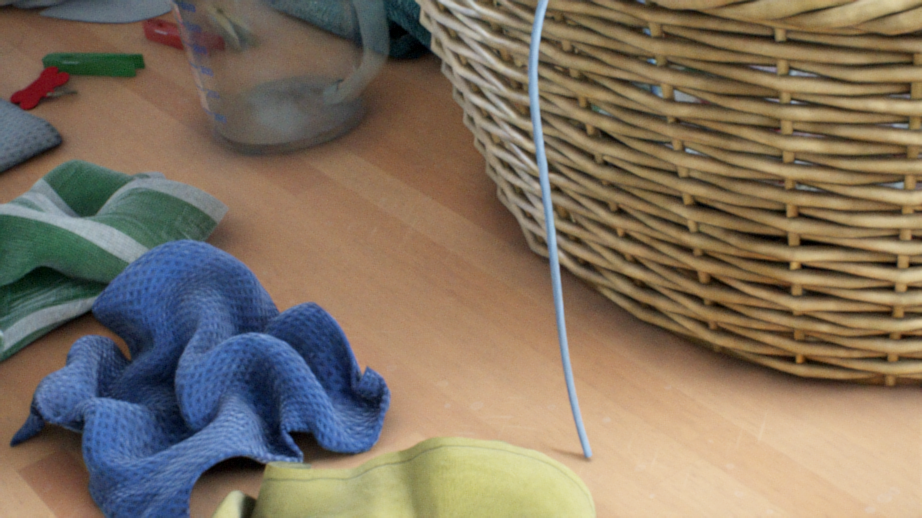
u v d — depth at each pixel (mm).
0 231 845
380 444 745
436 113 1007
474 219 898
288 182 959
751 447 711
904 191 645
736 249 706
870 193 649
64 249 835
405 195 929
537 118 649
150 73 1111
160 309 787
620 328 797
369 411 758
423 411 762
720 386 750
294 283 867
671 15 636
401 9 1066
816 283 692
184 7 948
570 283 835
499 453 636
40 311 843
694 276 805
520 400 760
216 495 729
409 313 830
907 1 583
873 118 625
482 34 746
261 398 758
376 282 858
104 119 1061
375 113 1018
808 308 703
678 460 710
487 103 798
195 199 890
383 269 868
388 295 846
